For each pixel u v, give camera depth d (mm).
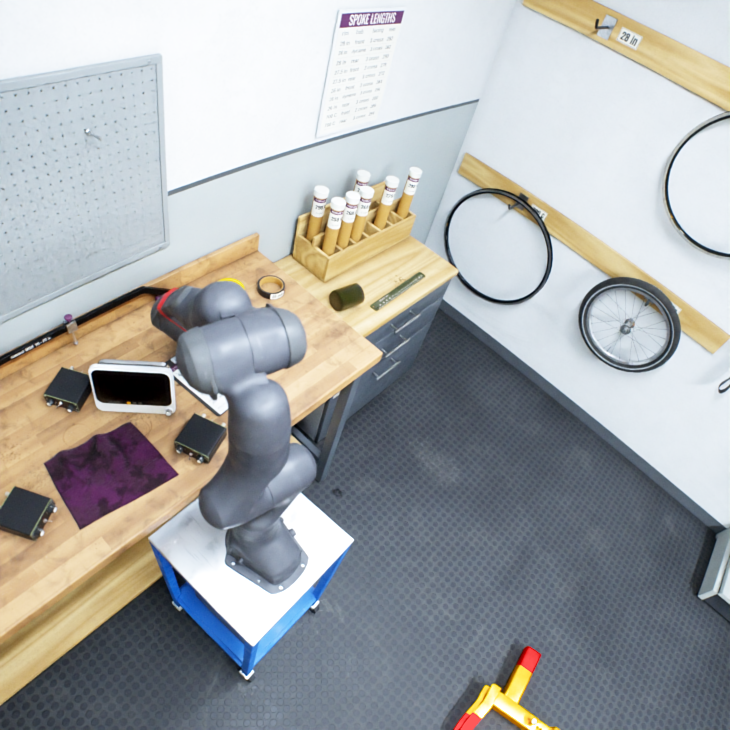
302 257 1961
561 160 2215
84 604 1589
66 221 1140
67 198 1103
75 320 1320
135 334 1466
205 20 1074
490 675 1925
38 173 1008
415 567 2151
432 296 2195
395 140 2031
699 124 1700
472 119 2397
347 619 1955
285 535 1224
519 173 2388
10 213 1016
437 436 2601
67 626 1534
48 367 1330
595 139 2062
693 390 2325
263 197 1670
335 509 2238
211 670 1728
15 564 1014
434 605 2063
